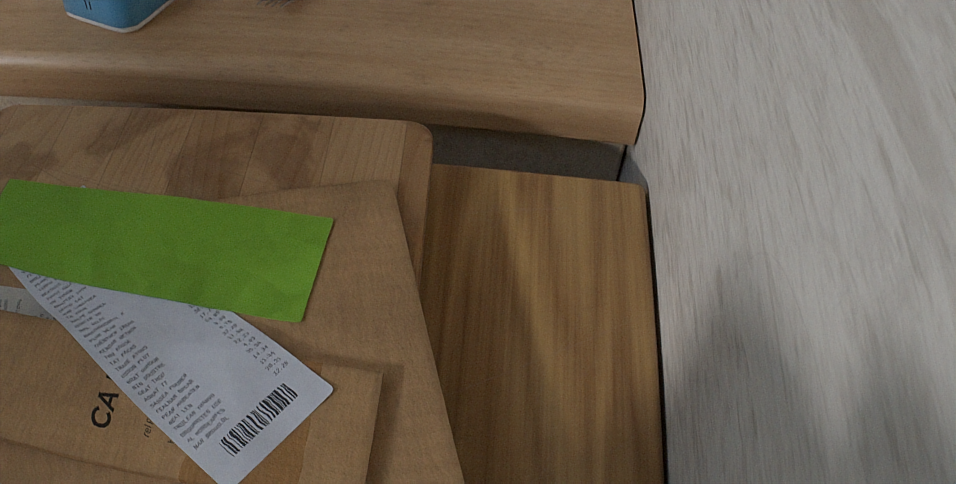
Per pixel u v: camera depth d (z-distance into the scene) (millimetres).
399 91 492
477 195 447
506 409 365
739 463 264
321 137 439
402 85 490
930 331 155
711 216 334
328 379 335
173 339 340
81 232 378
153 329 343
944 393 146
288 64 488
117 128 434
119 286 359
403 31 514
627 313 404
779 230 253
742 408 269
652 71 481
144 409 317
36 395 312
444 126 538
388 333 357
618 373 381
